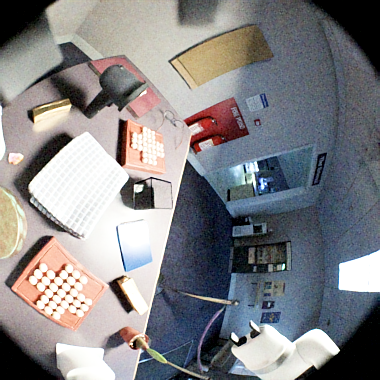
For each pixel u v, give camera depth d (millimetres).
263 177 8711
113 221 290
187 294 1021
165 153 514
